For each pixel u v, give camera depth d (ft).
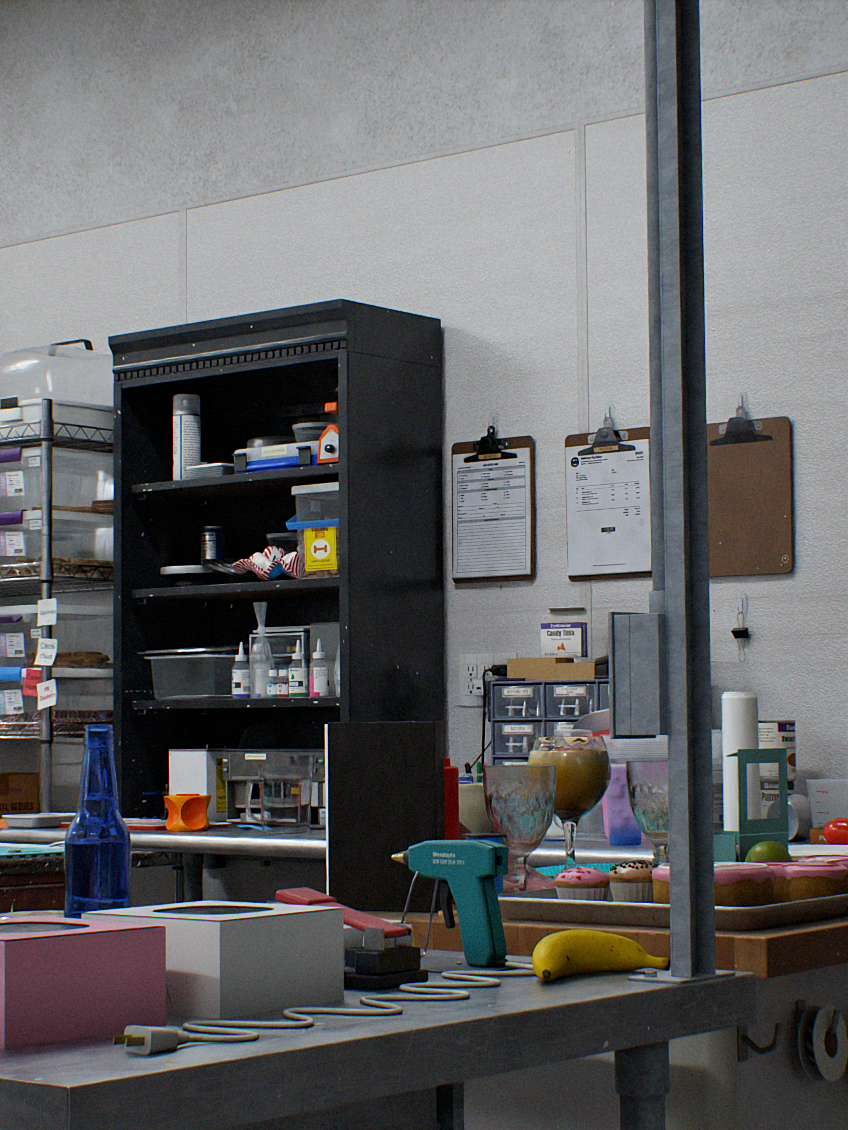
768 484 15.463
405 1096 6.716
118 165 19.685
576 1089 8.030
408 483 16.893
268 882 18.213
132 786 17.811
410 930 6.699
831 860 8.468
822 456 15.259
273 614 18.185
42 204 20.279
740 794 9.386
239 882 18.411
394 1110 6.676
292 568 17.019
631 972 6.952
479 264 17.158
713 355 15.830
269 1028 5.730
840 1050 8.394
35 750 20.010
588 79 16.604
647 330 16.183
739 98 15.792
